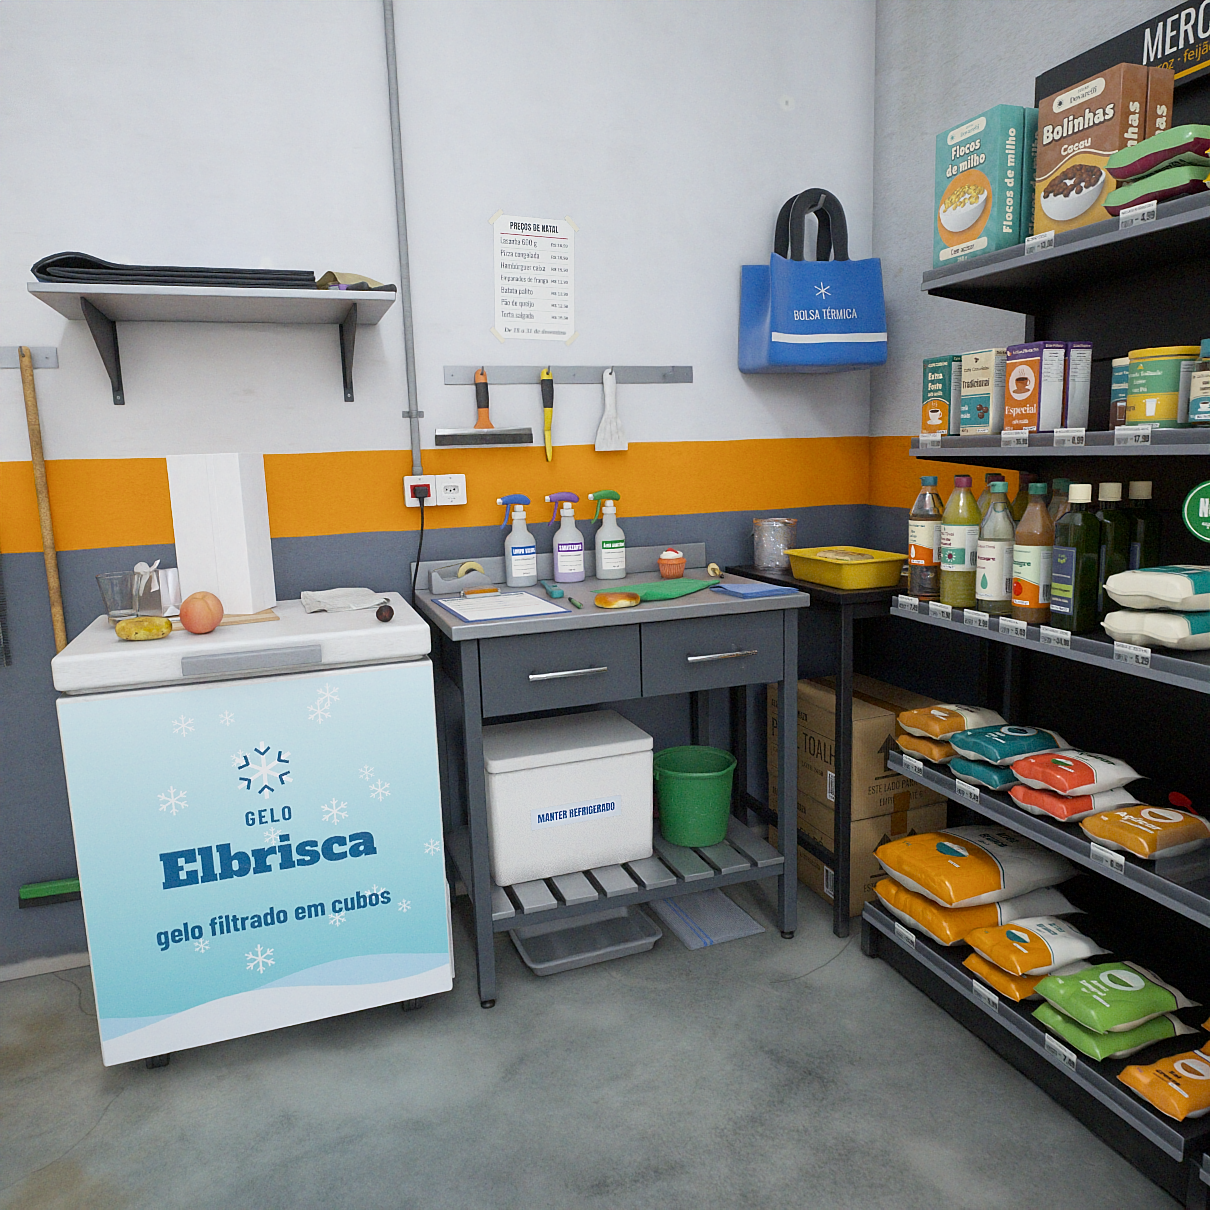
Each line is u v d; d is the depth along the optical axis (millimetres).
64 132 1981
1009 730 1876
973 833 2068
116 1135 1668
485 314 2333
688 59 2416
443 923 1932
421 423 2318
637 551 2544
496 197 2302
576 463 2469
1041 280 1888
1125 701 1944
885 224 2611
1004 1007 1717
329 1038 1927
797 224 2433
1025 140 1744
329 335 2217
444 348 2311
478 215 2294
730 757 2372
